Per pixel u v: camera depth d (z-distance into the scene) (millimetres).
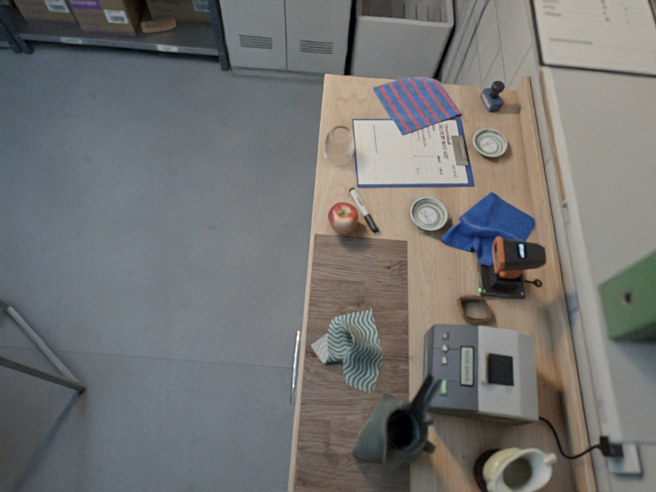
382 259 1193
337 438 1007
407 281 1170
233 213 2238
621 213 676
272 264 2136
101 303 2020
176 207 2238
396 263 1190
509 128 1397
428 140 1357
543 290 1178
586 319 1024
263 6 2191
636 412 557
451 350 993
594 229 662
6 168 2285
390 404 946
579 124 743
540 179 1251
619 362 582
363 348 1053
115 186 2271
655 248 654
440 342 1007
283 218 2240
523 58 1474
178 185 2290
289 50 2414
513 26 1578
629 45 819
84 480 1732
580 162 711
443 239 1211
